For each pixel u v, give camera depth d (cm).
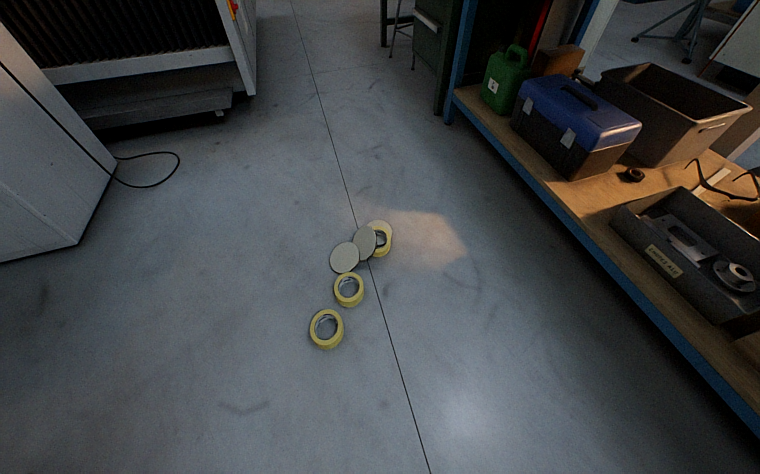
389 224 111.9
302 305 91.9
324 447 68.7
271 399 75.2
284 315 89.8
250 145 148.4
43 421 72.6
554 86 102.6
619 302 91.5
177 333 86.5
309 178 131.4
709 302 65.3
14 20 111.8
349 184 128.5
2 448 69.2
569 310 90.0
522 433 70.1
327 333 86.1
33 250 100.8
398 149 145.0
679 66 205.5
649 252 75.5
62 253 105.8
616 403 73.9
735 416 71.9
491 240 107.8
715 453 67.3
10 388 77.5
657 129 97.3
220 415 73.1
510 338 84.6
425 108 170.9
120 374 79.4
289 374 79.0
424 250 105.1
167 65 136.2
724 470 65.4
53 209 97.7
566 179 97.7
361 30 262.2
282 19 285.7
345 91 185.8
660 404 73.7
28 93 88.4
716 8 225.5
